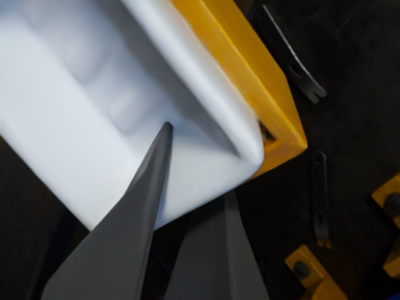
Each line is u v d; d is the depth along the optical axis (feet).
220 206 0.459
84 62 0.484
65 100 0.518
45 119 0.506
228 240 0.421
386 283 1.351
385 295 1.369
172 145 0.483
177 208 0.433
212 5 0.361
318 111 1.294
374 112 1.181
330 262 1.470
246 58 0.362
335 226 1.403
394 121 1.154
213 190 0.397
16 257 13.417
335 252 1.441
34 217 11.175
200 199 0.411
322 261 1.492
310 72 1.266
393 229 1.269
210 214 0.474
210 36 0.356
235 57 0.357
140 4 0.319
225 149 0.390
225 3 0.409
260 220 1.622
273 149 0.394
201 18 0.350
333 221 1.401
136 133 0.526
